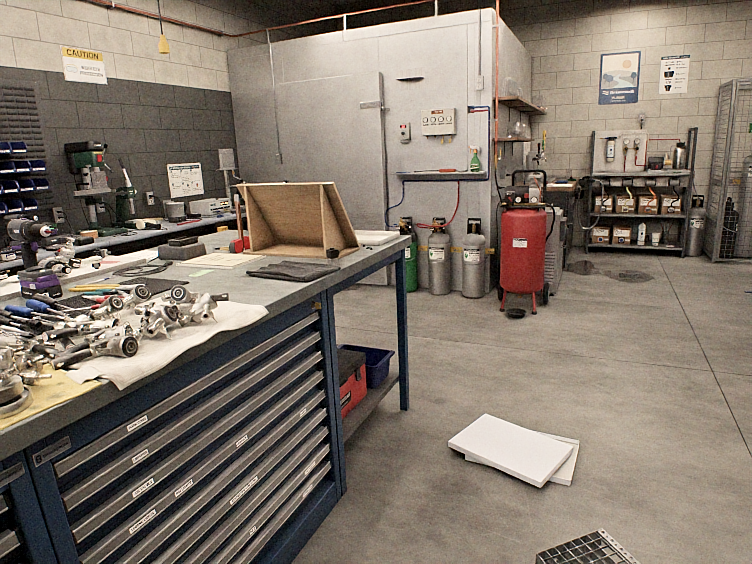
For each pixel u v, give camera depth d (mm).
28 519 795
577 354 3105
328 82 4553
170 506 1137
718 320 3560
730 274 4773
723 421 2265
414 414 2488
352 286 4949
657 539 1602
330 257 1750
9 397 775
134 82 4061
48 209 3468
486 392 2679
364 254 1939
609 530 1658
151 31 4167
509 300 4273
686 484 1858
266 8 5560
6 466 759
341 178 4755
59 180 3544
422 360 3130
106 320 1114
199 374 1155
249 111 5107
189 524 1198
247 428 1373
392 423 2414
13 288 1564
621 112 5815
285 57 4772
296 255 1936
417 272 4775
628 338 3317
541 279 3894
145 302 1390
